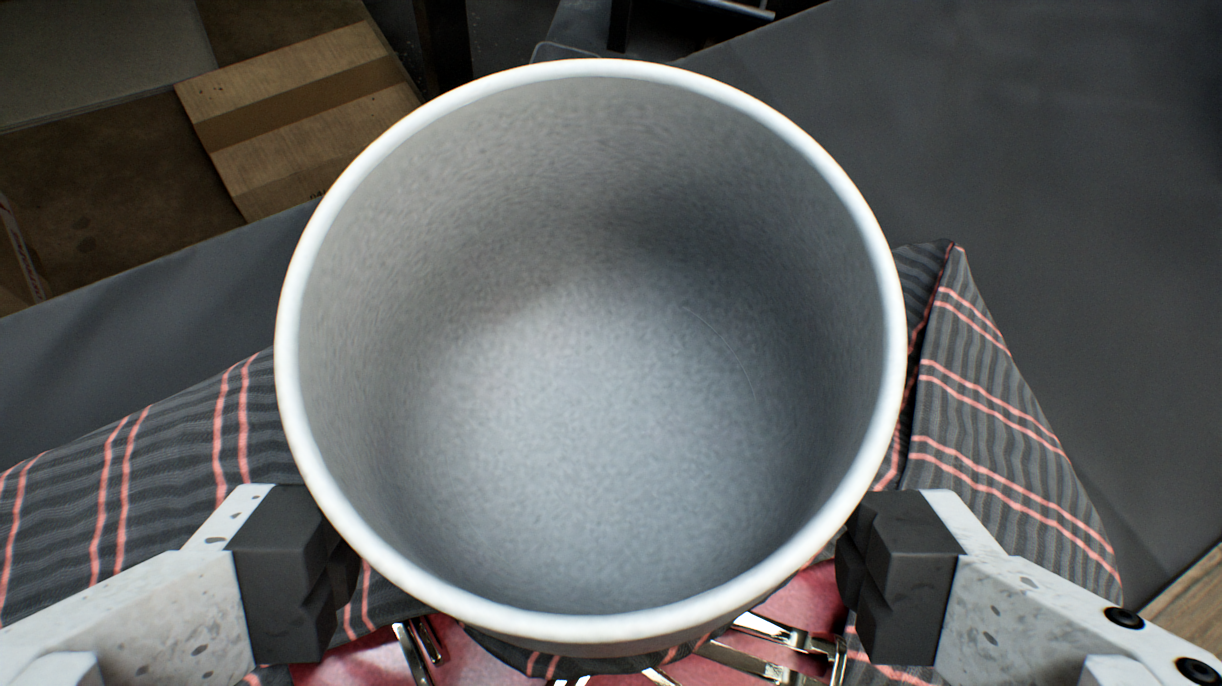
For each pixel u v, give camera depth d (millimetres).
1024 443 219
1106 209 287
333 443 87
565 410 147
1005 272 269
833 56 307
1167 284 275
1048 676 79
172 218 878
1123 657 70
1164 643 72
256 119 819
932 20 323
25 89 910
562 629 70
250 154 800
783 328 130
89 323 223
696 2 1126
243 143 805
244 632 88
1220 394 257
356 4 1055
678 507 138
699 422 144
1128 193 292
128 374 218
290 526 90
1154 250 281
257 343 226
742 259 129
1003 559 86
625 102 103
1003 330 258
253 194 788
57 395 213
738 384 143
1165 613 219
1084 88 315
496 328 146
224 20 1016
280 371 81
